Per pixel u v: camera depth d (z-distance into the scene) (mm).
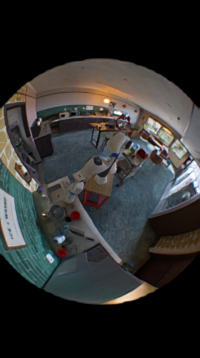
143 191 2379
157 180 2894
